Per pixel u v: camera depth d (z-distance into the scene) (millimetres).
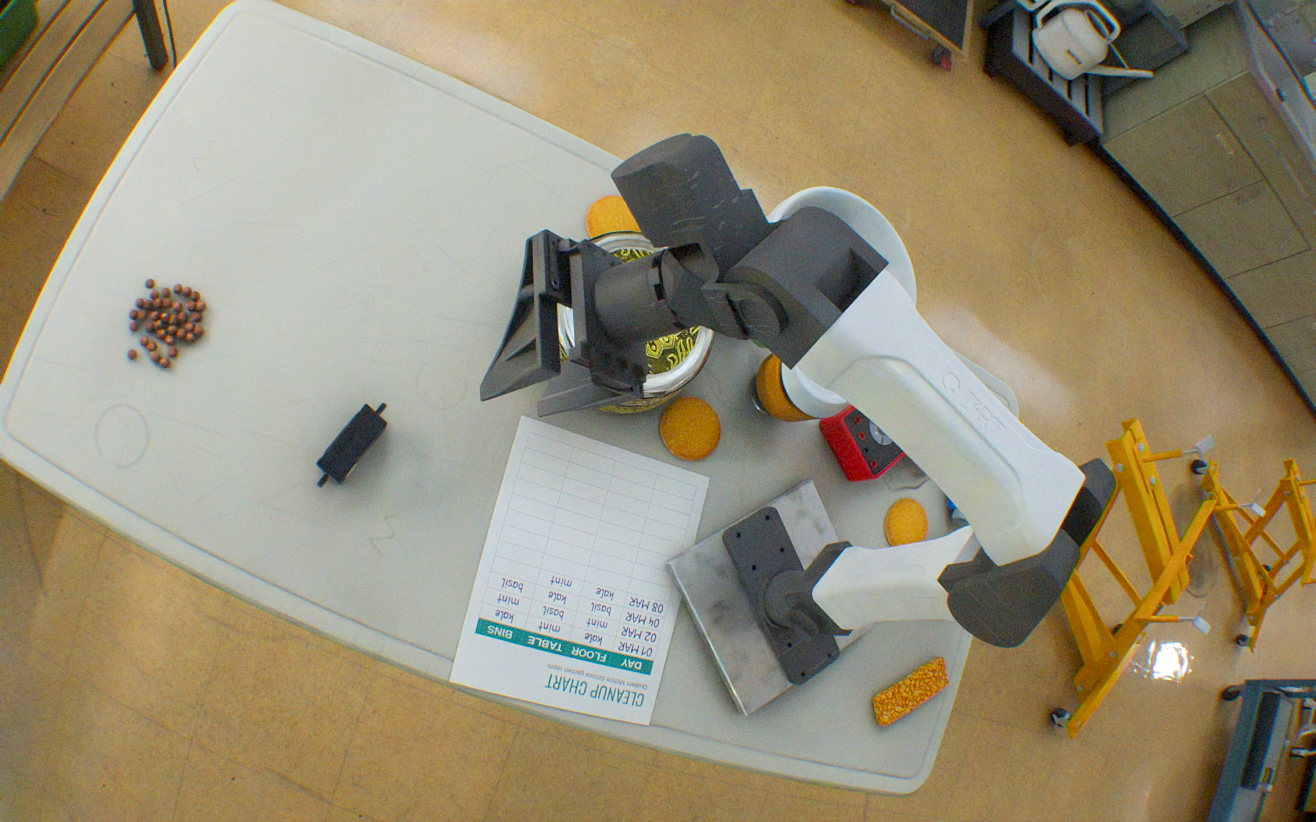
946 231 2085
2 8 940
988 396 413
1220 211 2348
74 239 601
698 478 826
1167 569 1552
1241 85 1793
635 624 769
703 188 438
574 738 1429
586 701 733
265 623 1243
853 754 839
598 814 1412
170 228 650
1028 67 2223
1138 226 2593
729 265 454
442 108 790
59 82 1006
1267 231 2282
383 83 768
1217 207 2339
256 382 666
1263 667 2627
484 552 724
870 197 1989
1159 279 2589
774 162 1882
